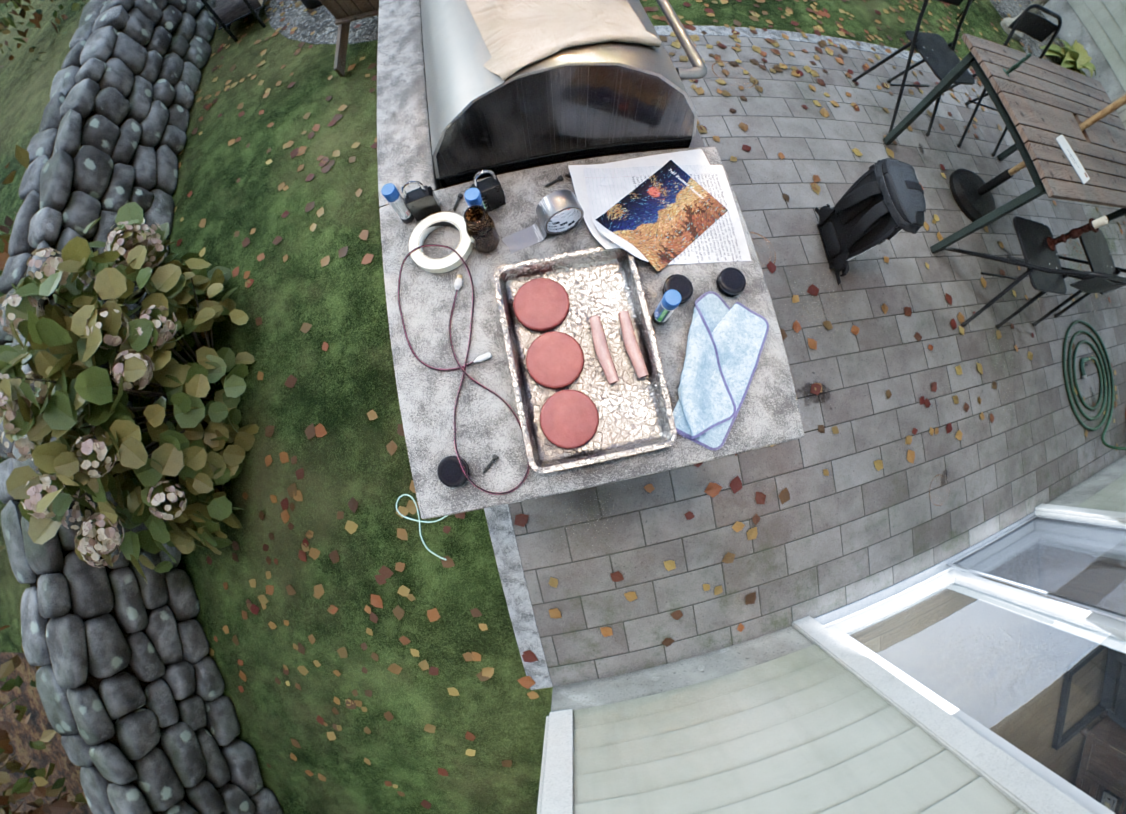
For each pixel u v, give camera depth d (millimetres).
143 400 1296
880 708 845
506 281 622
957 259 1545
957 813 445
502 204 633
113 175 1158
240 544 1512
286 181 1578
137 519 993
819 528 1501
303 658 1492
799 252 1545
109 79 1006
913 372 1523
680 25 562
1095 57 1453
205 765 1152
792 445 1515
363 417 1530
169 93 1385
